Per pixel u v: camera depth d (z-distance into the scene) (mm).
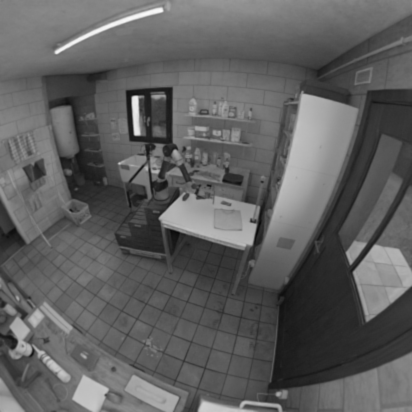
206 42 1355
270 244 1546
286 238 1460
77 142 3273
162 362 1130
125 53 1567
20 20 319
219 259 2254
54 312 673
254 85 2024
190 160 2649
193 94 2313
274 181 1982
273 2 553
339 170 1044
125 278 1858
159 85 2360
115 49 1361
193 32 1104
